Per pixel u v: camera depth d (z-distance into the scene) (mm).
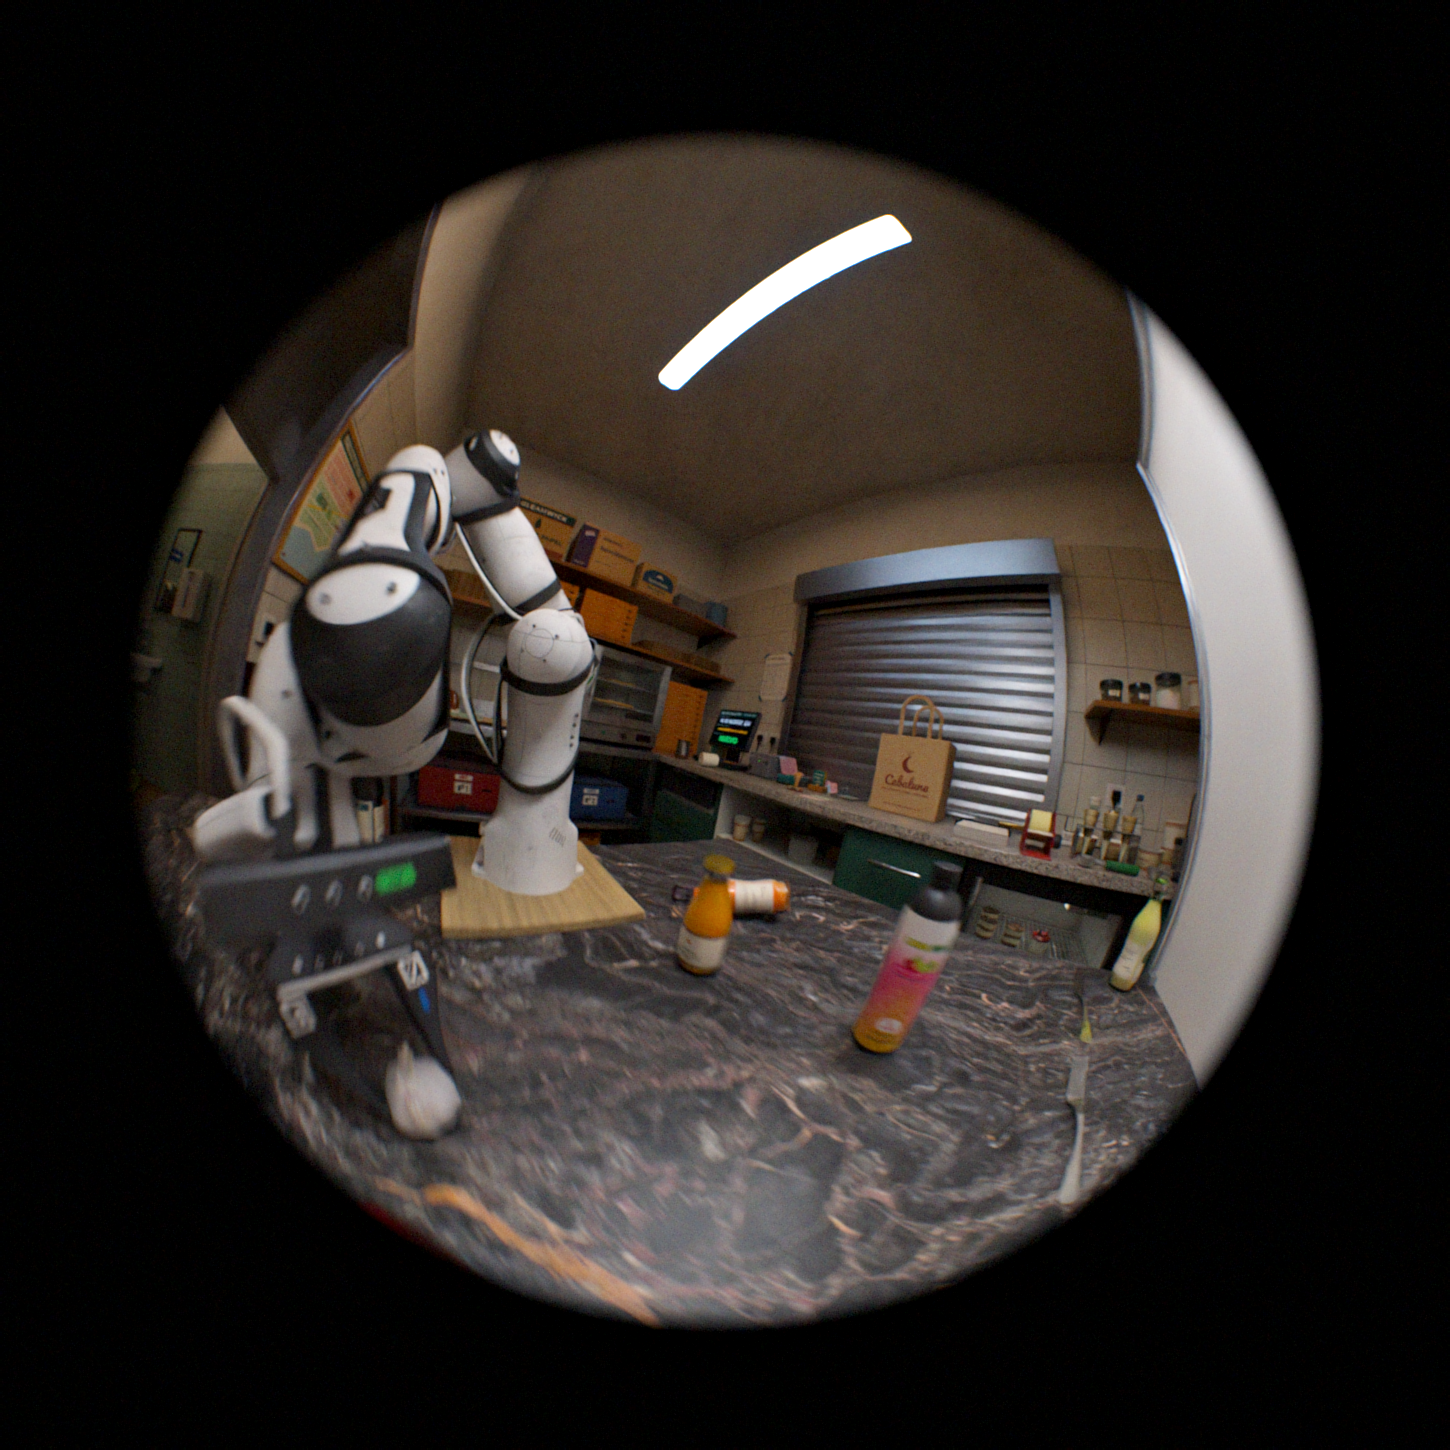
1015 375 483
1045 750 890
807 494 1827
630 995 272
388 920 121
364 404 283
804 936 456
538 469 1607
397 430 559
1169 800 456
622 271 412
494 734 370
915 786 1034
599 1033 209
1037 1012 204
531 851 394
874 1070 187
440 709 179
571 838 466
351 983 114
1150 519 433
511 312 486
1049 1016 187
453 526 327
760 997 304
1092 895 410
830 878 1110
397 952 122
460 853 416
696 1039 228
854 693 1608
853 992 317
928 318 440
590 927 375
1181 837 326
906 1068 182
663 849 753
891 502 1566
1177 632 434
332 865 61
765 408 1193
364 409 300
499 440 275
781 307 592
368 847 85
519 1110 102
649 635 2360
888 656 1498
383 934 112
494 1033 163
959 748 1163
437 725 182
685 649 2577
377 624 92
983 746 1095
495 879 375
